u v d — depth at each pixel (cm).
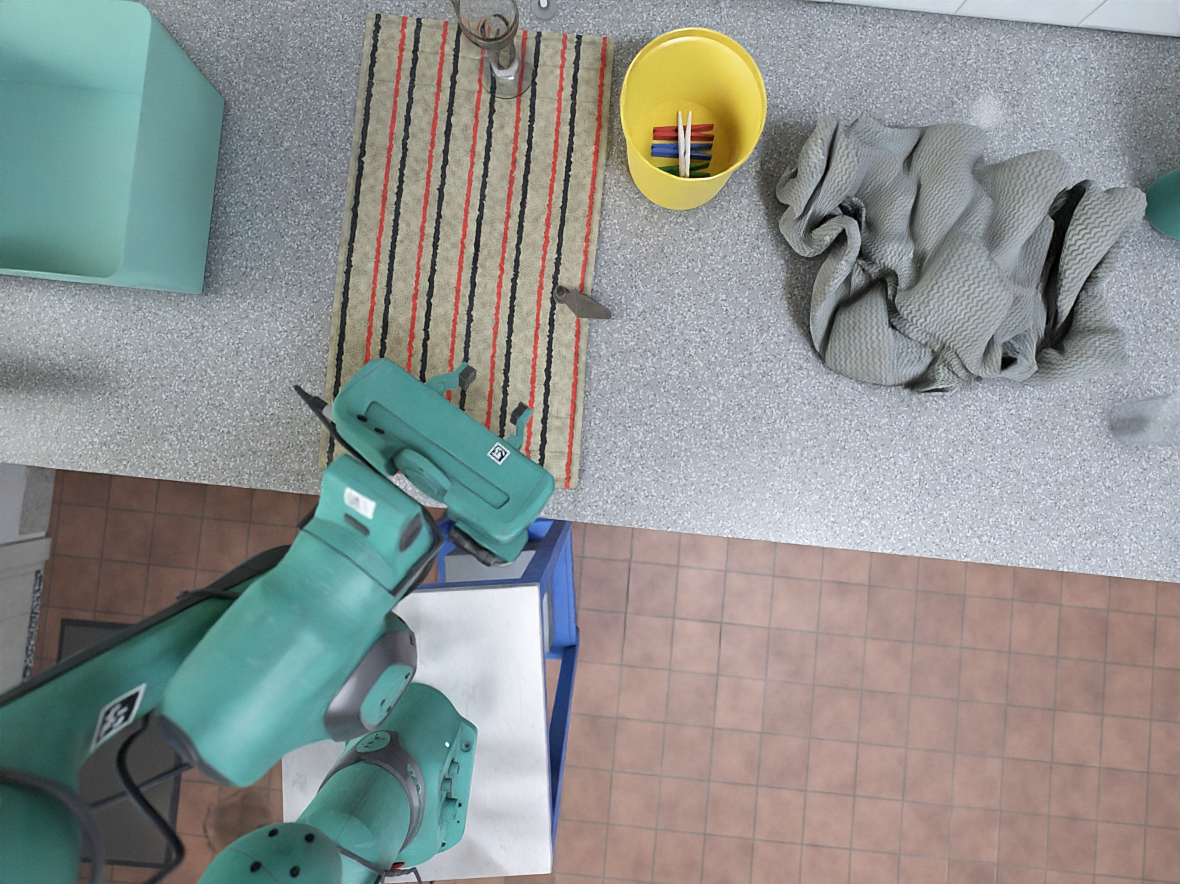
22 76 55.7
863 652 144.0
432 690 66.9
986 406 55.3
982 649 144.0
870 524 54.9
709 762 142.8
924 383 53.5
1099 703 143.5
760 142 56.4
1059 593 144.6
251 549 144.8
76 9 46.8
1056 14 55.4
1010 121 56.5
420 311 55.2
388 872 46.6
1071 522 54.9
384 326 55.1
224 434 55.1
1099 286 50.5
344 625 31.8
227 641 28.8
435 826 59.8
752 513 54.9
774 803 142.5
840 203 56.1
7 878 19.2
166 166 48.7
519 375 55.0
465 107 56.0
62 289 55.7
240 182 56.1
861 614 144.4
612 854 141.9
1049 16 55.7
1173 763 143.0
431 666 67.6
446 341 55.1
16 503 137.1
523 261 55.4
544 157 55.8
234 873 32.4
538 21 56.8
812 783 142.7
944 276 46.9
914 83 56.6
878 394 55.4
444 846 66.0
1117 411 55.3
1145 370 55.5
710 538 145.1
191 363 55.4
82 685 27.8
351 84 56.5
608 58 56.2
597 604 144.4
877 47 56.8
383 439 38.1
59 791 22.0
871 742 143.1
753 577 144.7
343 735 35.6
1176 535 54.8
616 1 56.9
